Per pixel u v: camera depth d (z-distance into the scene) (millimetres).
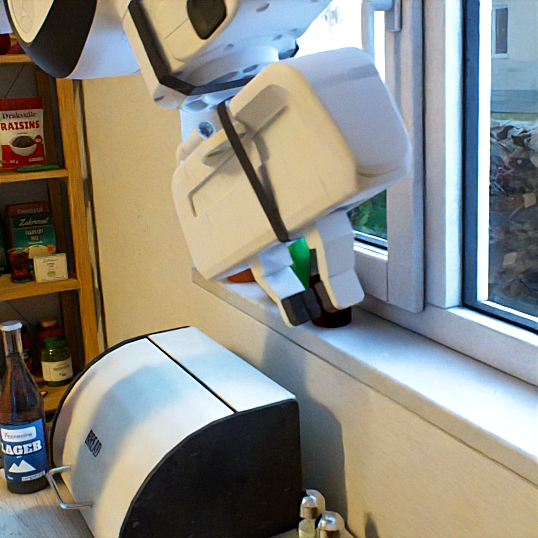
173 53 408
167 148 1553
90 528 1064
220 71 418
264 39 419
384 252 1139
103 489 1029
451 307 1032
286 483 1043
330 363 1077
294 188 393
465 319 990
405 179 1024
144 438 1019
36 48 484
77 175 2120
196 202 493
